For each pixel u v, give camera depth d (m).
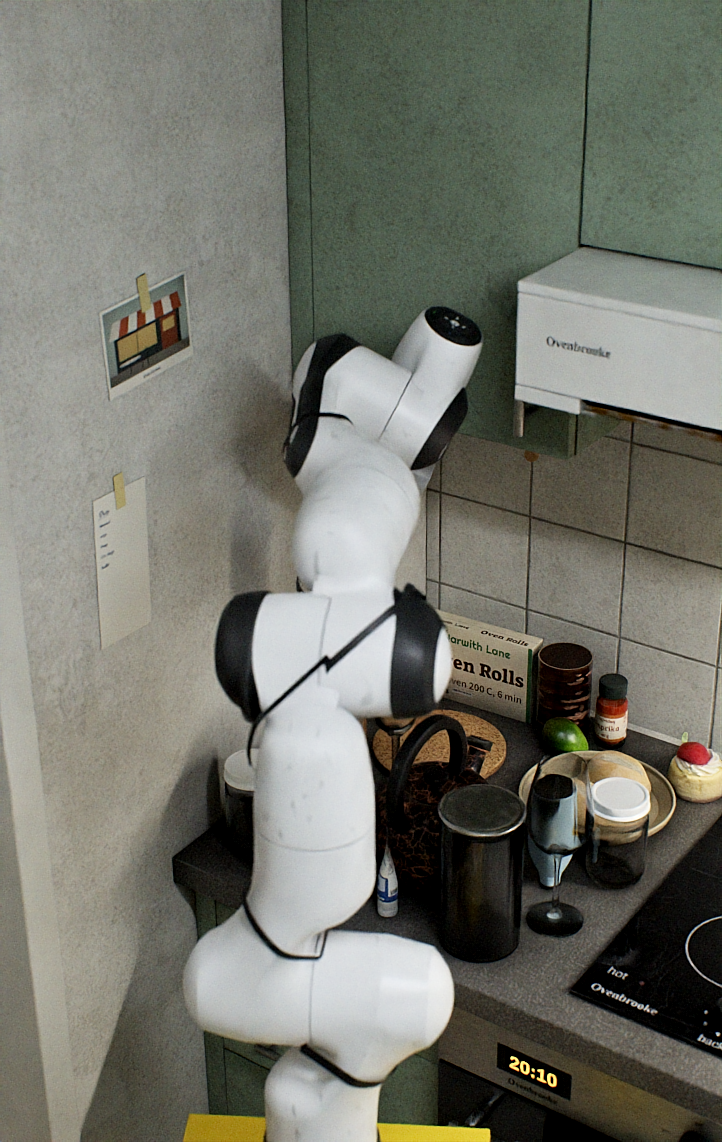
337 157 2.125
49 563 2.002
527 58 1.931
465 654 2.634
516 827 2.079
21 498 1.937
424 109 2.030
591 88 1.901
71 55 1.830
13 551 1.918
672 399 1.830
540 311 1.881
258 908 1.650
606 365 1.860
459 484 2.622
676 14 1.816
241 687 1.619
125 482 2.076
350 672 1.603
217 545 2.259
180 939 2.420
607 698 2.526
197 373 2.136
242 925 1.673
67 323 1.926
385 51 2.030
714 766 2.433
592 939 2.191
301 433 1.782
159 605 2.191
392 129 2.065
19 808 2.036
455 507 2.643
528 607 2.636
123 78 1.901
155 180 1.985
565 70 1.911
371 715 1.637
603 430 2.161
